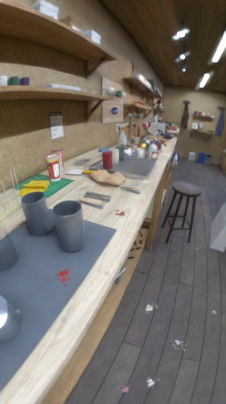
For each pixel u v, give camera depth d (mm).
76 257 328
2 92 359
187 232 1738
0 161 569
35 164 761
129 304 1051
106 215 471
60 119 835
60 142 895
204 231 1735
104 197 565
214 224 1697
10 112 542
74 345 180
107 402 459
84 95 731
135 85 1742
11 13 227
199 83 3090
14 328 171
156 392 495
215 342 698
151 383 549
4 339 155
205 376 514
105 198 554
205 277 1194
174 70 2511
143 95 2190
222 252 1421
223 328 770
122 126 1494
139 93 2053
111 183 634
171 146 1705
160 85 3544
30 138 688
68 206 352
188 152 4643
